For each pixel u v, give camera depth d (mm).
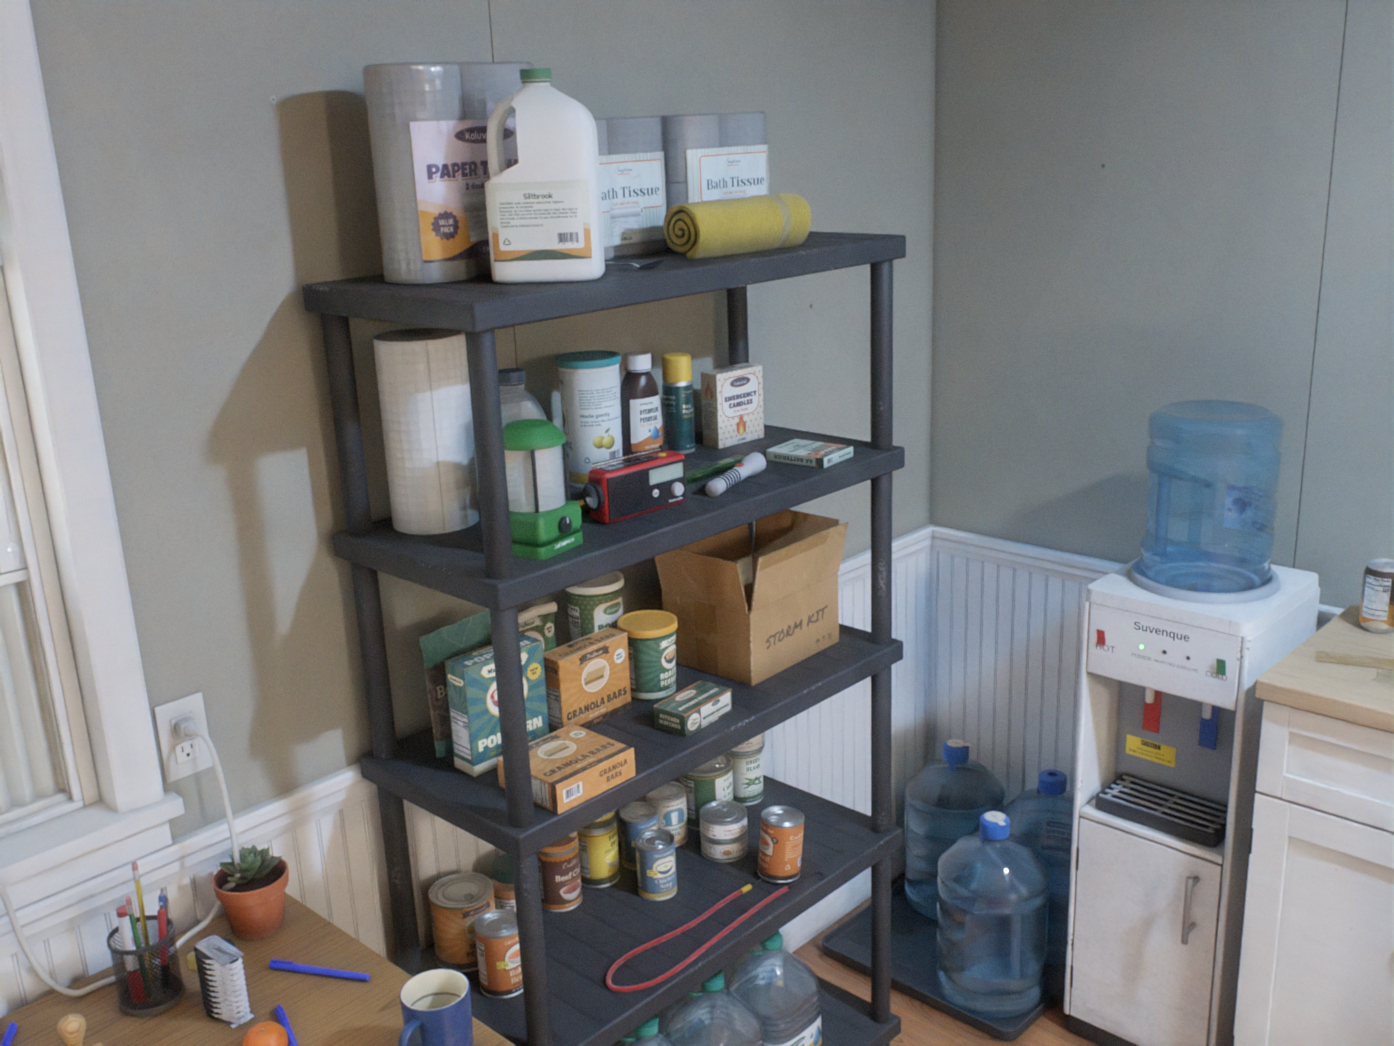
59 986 1762
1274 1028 2395
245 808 1995
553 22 2155
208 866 1957
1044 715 3115
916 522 3173
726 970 2860
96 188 1687
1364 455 2501
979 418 3051
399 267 1824
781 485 2143
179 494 1836
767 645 2302
